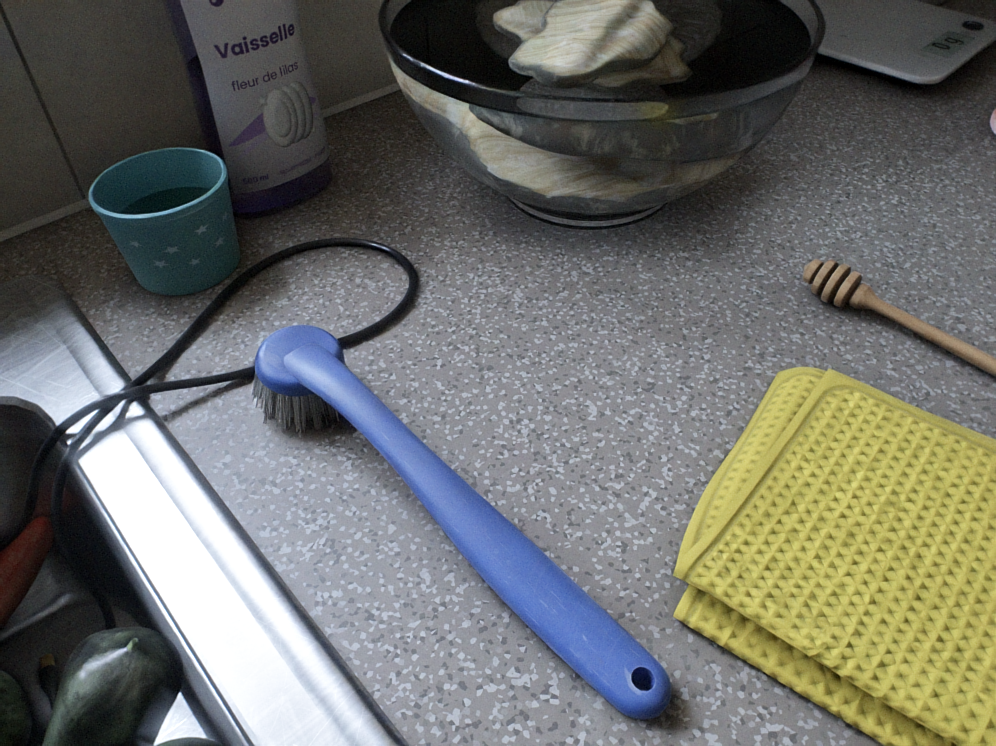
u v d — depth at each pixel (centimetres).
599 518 34.2
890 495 32.3
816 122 60.0
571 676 29.2
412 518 34.4
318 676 28.9
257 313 44.6
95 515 43.3
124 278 47.2
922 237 48.9
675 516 34.2
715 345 42.1
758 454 34.6
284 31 45.9
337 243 48.9
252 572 32.1
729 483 33.7
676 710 28.2
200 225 43.2
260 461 36.8
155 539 33.5
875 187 53.2
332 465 36.6
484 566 30.4
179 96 53.7
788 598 28.6
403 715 28.2
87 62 48.6
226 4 42.5
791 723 27.7
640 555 32.8
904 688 26.1
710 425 38.0
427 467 32.4
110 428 38.2
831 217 50.6
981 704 25.7
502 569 30.2
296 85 48.2
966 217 50.5
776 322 43.3
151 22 49.9
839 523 31.4
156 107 53.0
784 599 28.5
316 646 29.8
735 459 35.1
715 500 33.1
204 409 39.3
